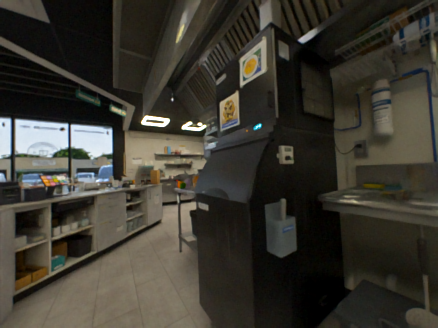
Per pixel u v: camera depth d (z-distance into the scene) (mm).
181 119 2931
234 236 805
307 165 984
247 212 724
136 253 2252
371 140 1172
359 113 1200
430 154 956
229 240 841
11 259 1357
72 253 1972
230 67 1157
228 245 849
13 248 1404
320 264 1006
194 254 2155
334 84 1361
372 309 856
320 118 1083
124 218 2562
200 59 2015
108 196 2305
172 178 5587
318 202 1032
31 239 1557
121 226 2496
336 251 1129
